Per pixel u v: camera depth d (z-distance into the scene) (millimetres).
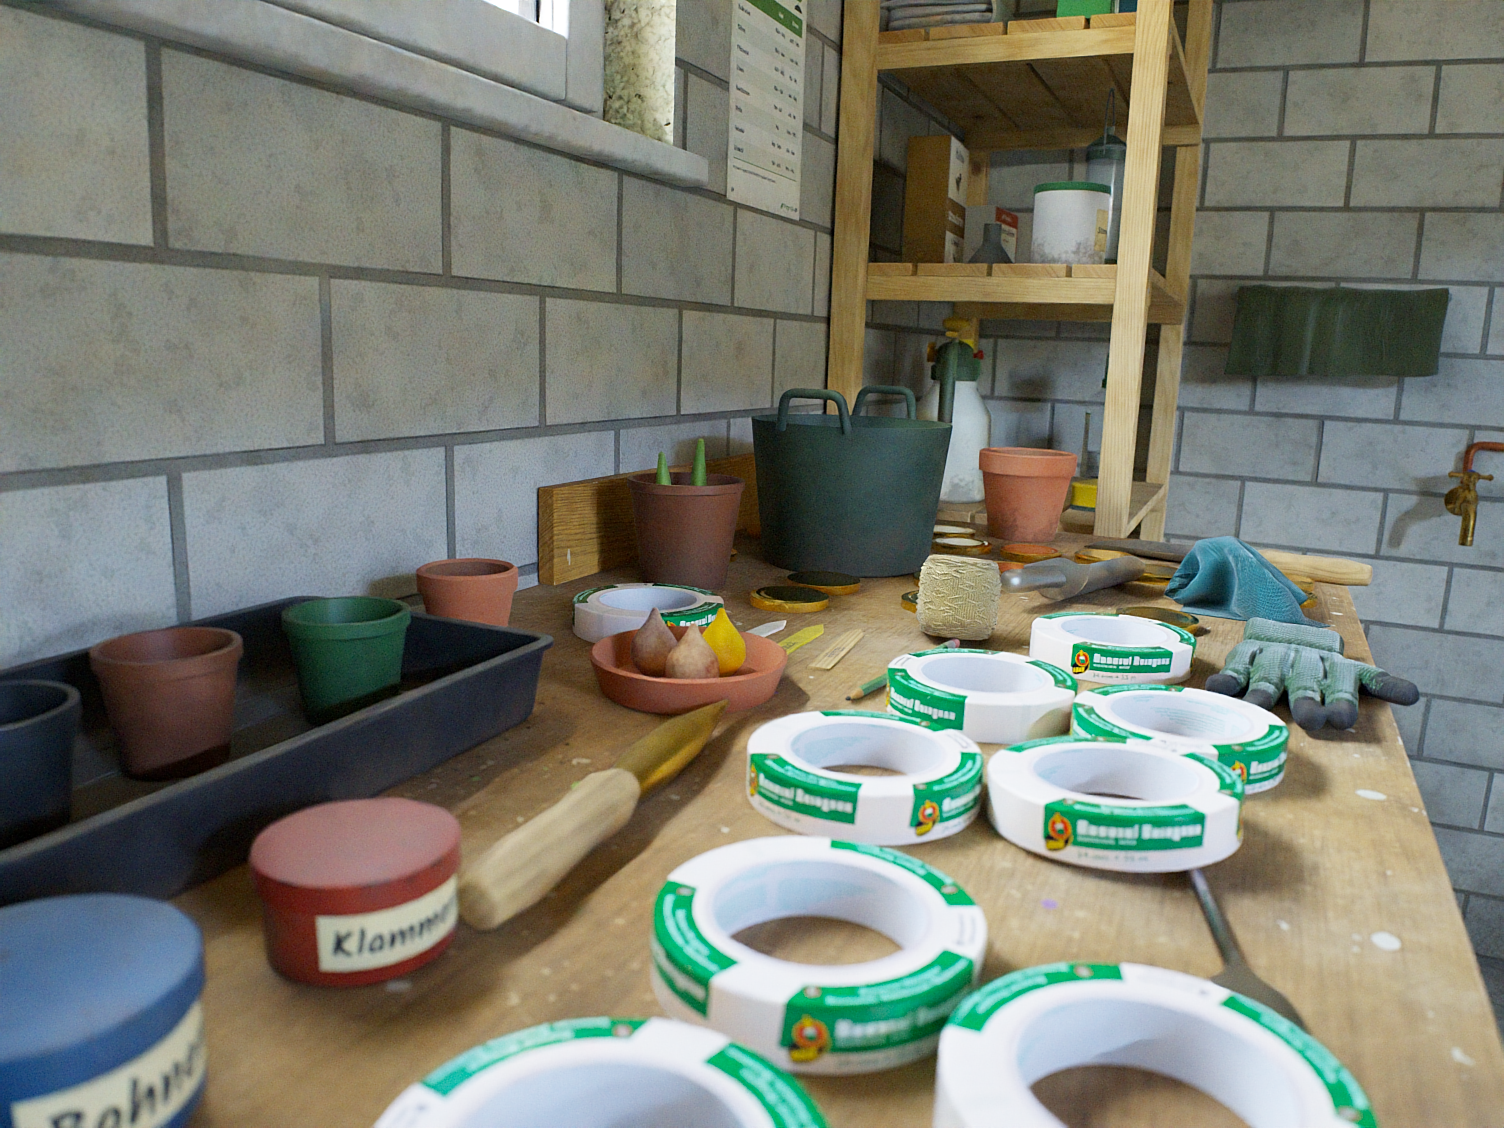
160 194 612
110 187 583
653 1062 295
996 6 1463
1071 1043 333
